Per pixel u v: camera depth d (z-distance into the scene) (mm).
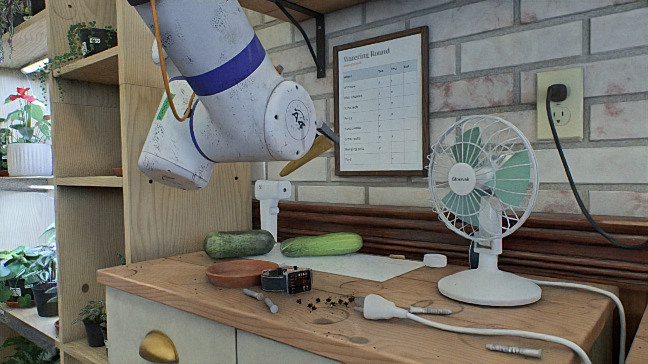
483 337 487
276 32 1166
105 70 1085
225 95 513
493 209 576
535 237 760
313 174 1105
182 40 470
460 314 564
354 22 1011
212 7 462
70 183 1107
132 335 801
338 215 1028
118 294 828
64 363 1183
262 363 585
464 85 856
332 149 1065
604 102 717
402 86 934
